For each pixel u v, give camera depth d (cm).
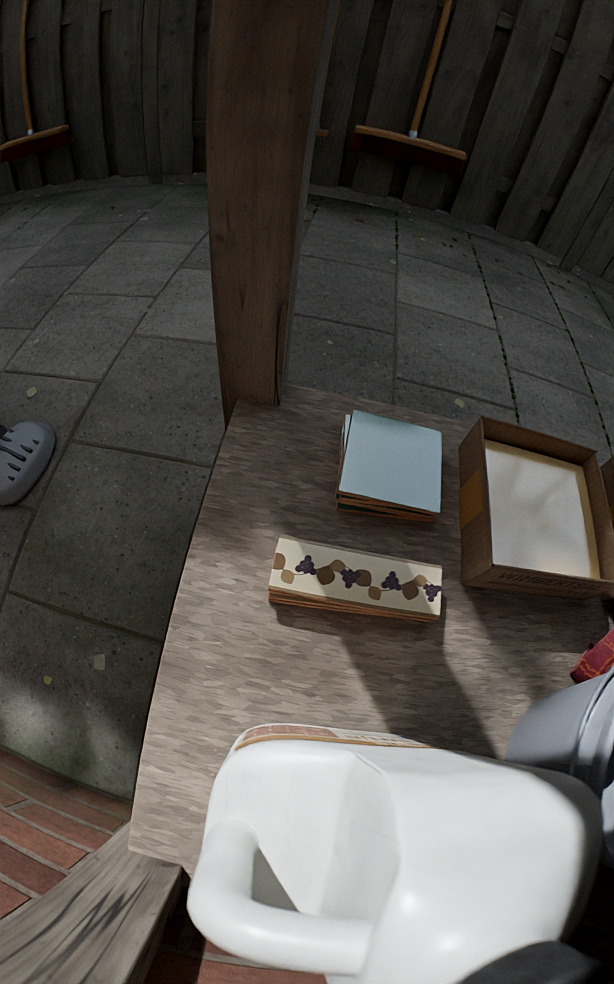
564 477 40.0
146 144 106.7
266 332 34.5
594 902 15.9
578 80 58.8
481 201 116.6
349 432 39.1
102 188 122.1
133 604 53.3
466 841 8.8
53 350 74.2
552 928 5.1
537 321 103.8
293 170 20.8
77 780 39.4
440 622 34.6
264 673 30.7
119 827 30.9
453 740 29.4
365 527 38.1
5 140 89.0
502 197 114.9
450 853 8.3
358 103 92.9
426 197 120.6
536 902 5.9
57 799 30.9
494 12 45.5
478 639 34.1
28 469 57.2
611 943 8.1
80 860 20.6
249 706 29.2
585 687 24.6
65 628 49.7
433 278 104.7
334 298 92.2
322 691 30.6
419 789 11.2
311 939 6.4
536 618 35.7
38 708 43.2
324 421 43.4
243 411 42.7
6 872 13.0
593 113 69.7
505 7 42.7
